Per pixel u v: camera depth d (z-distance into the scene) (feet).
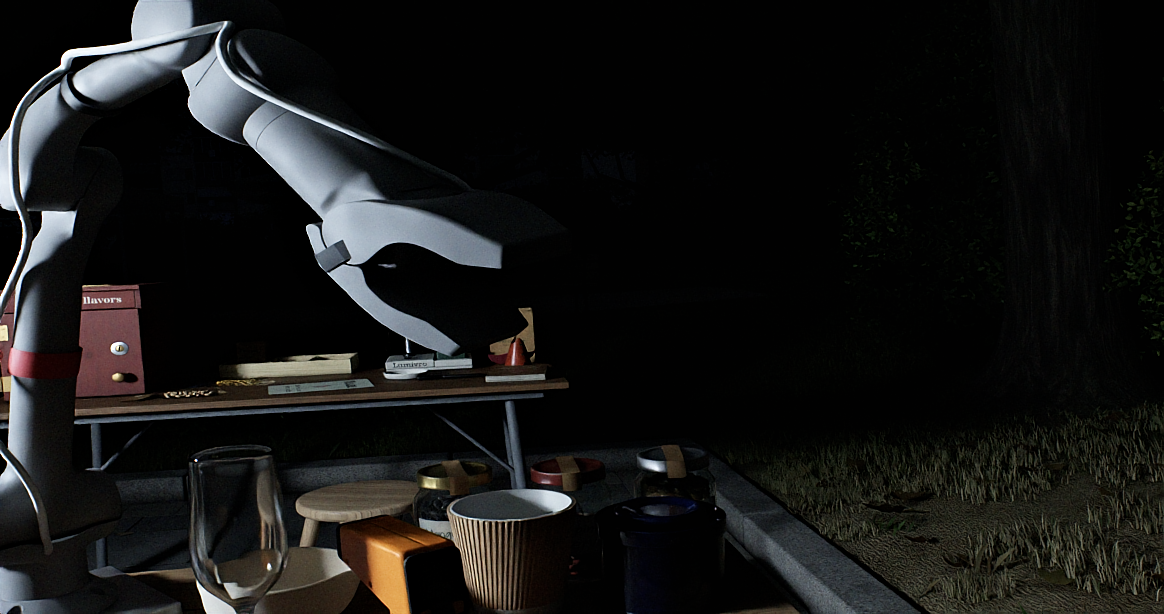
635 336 26.235
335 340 14.841
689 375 18.687
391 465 12.358
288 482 12.190
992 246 15.209
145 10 1.973
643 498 2.753
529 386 6.608
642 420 14.733
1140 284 11.814
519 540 2.449
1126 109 15.527
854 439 11.872
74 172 2.362
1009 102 12.654
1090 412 11.931
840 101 80.410
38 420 2.498
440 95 63.331
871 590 7.202
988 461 10.272
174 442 14.344
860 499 9.636
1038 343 12.703
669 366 20.124
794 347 21.460
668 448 3.065
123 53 2.116
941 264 17.115
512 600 2.487
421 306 1.791
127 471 12.572
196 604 2.742
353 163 1.798
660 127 117.798
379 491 7.307
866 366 17.404
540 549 2.475
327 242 1.795
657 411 15.536
